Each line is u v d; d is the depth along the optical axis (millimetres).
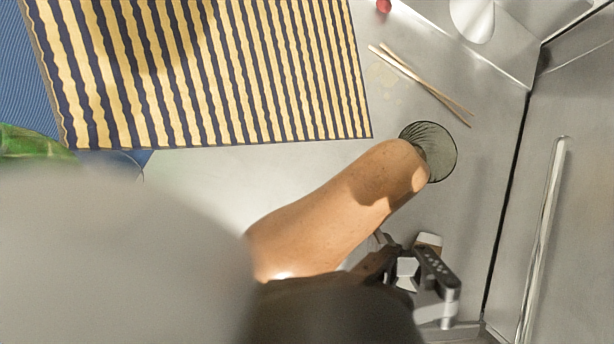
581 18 553
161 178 283
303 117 354
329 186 160
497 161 555
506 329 467
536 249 418
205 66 299
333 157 377
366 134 401
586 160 419
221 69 307
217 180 308
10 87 230
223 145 309
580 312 358
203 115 299
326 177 372
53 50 242
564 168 454
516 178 563
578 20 559
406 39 437
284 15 341
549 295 409
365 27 399
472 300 523
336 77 376
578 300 366
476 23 466
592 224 379
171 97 284
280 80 339
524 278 464
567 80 509
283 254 143
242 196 321
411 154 173
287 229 146
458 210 500
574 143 450
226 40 309
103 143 257
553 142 454
